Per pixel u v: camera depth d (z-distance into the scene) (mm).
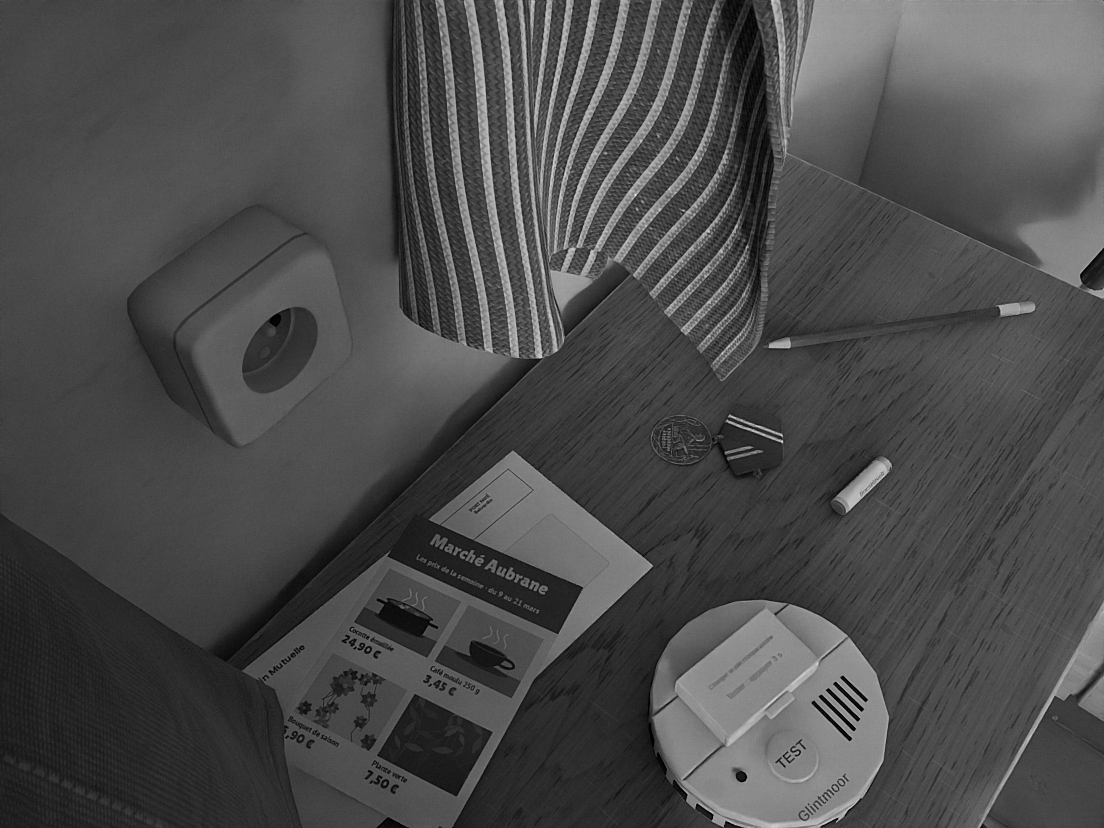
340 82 451
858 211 756
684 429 647
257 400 447
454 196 439
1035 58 907
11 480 419
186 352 407
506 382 709
